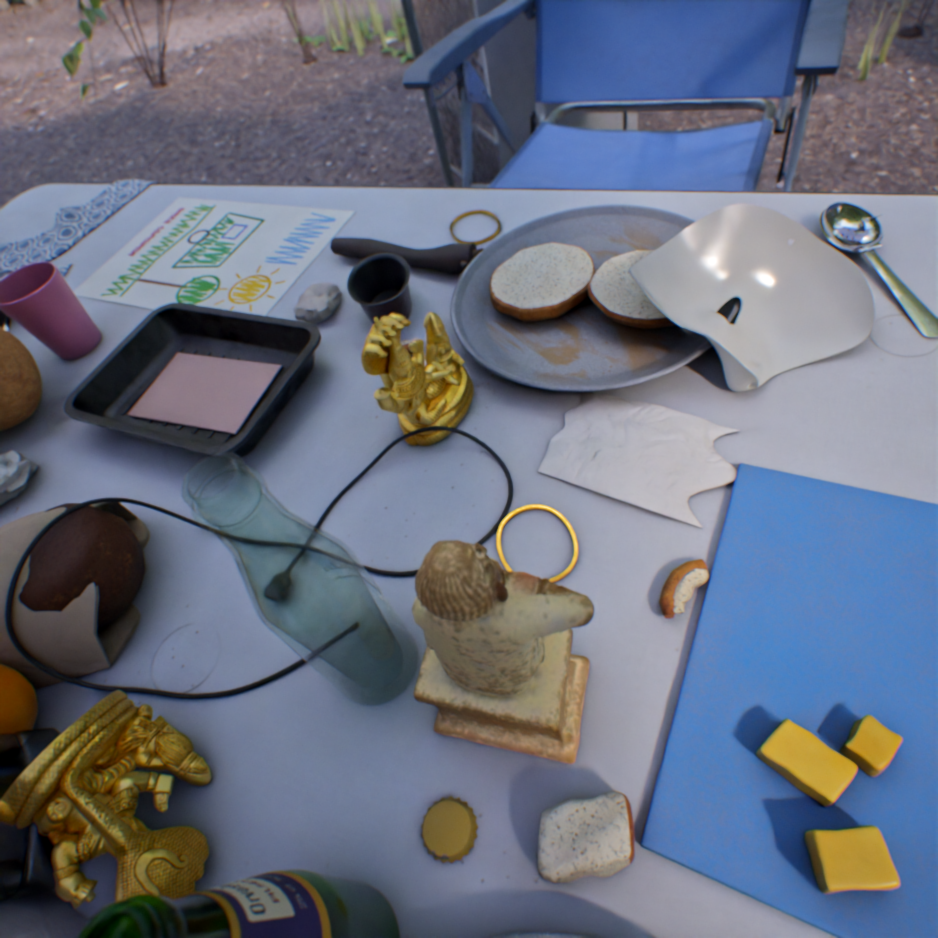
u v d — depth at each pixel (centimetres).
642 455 45.0
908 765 31.1
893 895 28.3
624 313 50.7
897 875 27.2
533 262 58.0
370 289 62.9
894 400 44.6
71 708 42.7
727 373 46.7
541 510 44.8
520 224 66.6
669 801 32.2
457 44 104.9
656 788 32.6
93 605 41.6
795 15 113.1
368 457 51.0
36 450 59.8
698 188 110.7
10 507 55.8
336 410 55.1
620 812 30.6
